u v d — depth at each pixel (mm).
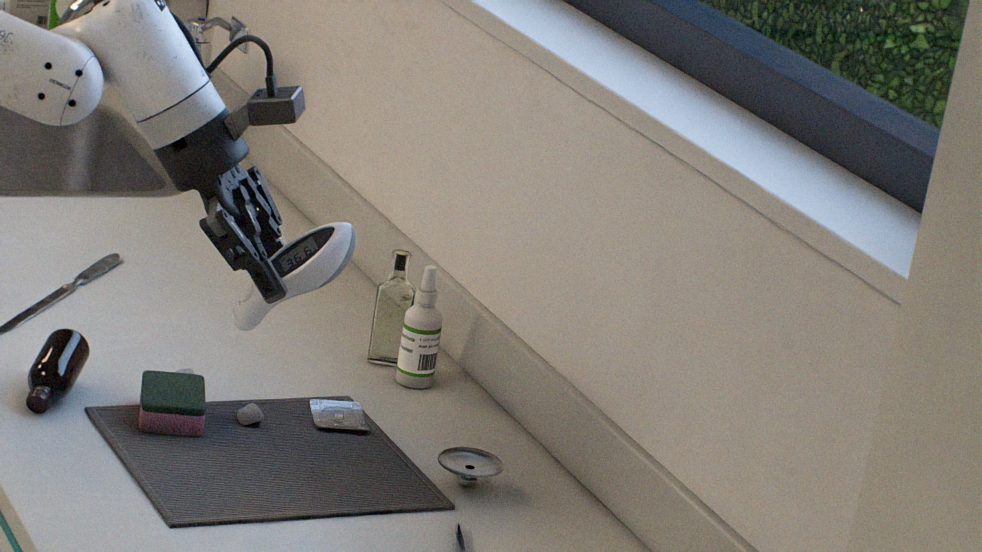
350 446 2473
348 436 2496
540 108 2576
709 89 2449
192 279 2883
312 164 3140
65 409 2466
